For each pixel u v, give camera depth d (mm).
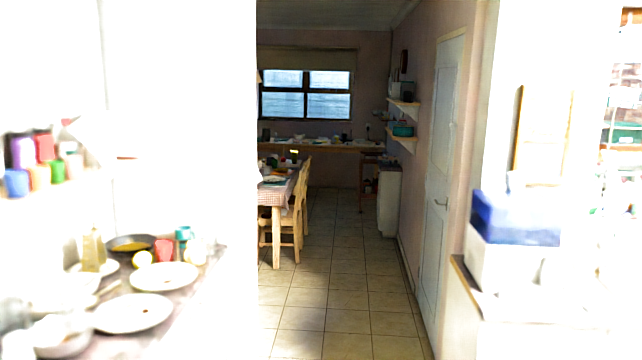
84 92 2072
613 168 5987
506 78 2109
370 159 5858
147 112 2246
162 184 2322
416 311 3532
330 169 7300
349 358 2924
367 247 4827
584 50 2061
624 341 1733
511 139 2167
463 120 2421
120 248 2248
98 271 1931
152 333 1536
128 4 2140
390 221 5088
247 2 2144
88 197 2124
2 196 1482
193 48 2164
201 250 2076
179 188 2321
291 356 2929
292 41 6908
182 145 2270
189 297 1799
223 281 2391
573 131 2095
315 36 6870
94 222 1966
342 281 4013
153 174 2313
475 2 2283
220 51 2159
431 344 3053
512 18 2051
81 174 1818
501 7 2044
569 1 2022
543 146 2133
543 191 2204
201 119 2236
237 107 2211
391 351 3010
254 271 2564
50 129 1712
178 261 2084
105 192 2283
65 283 1848
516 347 1769
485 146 2185
